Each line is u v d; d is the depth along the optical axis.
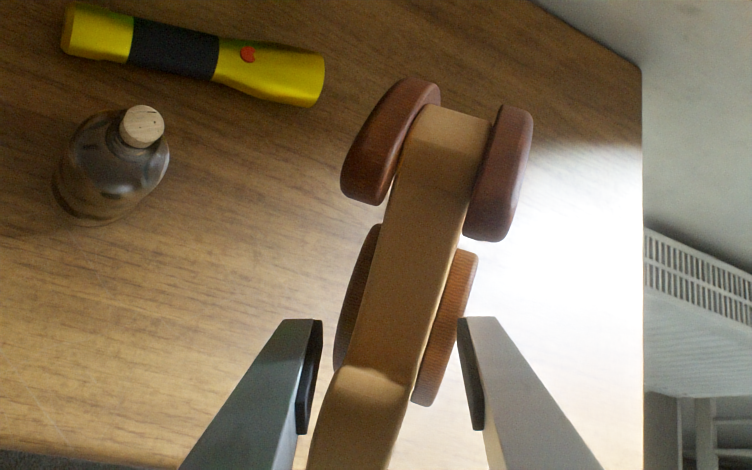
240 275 0.382
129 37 0.357
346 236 0.426
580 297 0.526
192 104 0.394
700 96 0.698
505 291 0.486
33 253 0.328
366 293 0.140
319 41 0.455
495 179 0.122
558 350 0.499
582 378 0.504
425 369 0.162
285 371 0.130
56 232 0.336
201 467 0.102
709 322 0.995
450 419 0.432
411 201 0.133
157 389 0.342
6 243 0.323
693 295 0.974
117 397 0.331
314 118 0.437
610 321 0.538
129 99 0.374
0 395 0.306
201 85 0.400
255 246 0.391
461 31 0.533
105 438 0.324
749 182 0.849
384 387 0.131
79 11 0.345
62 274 0.333
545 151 0.550
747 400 2.119
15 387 0.310
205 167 0.388
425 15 0.516
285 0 0.449
